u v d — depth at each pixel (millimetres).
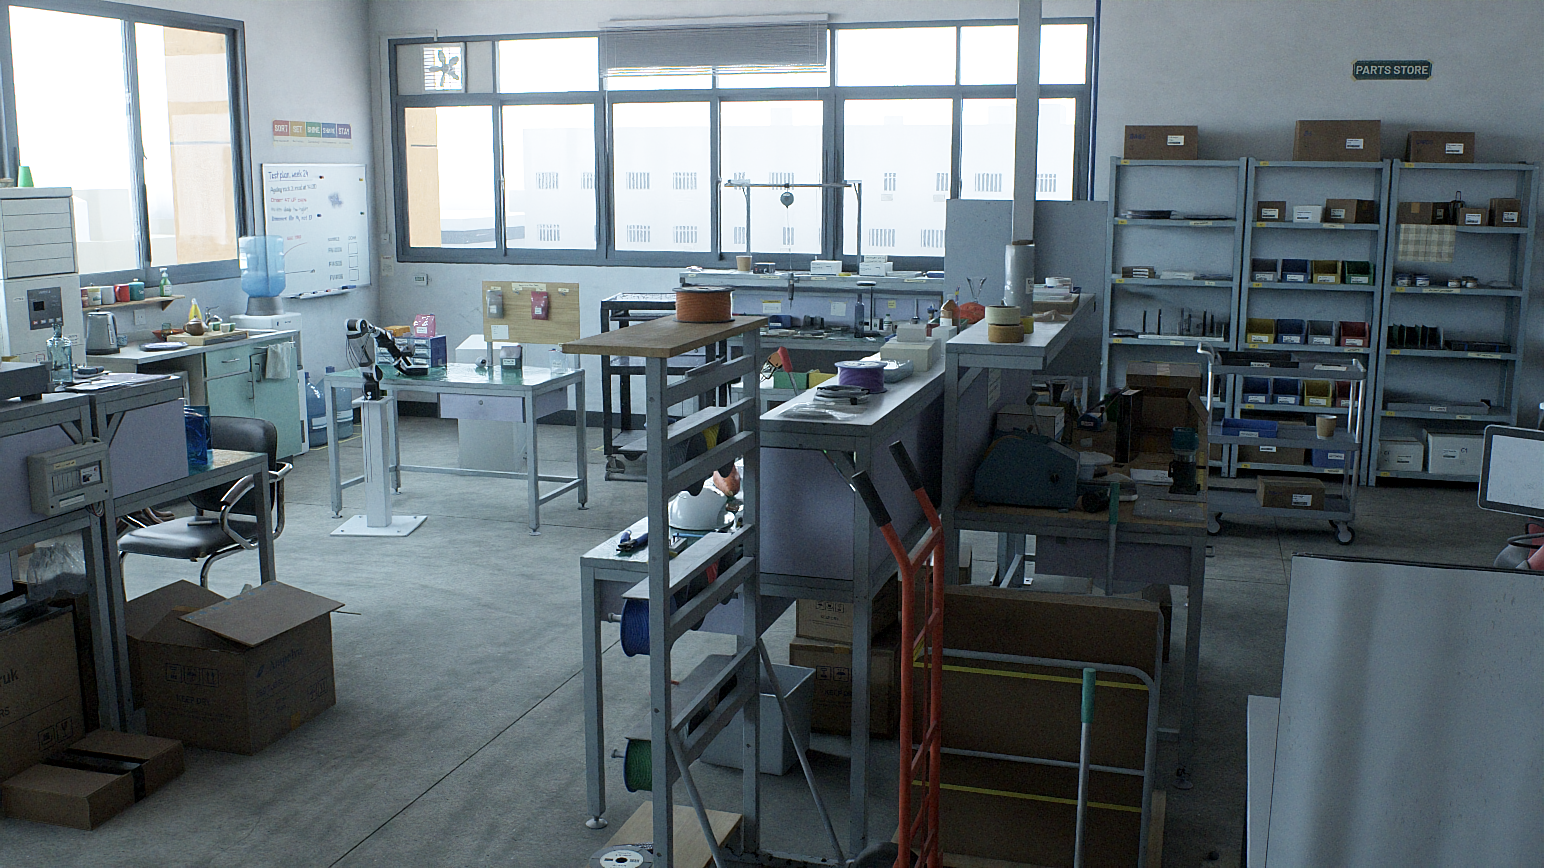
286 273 9237
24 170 6814
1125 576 4100
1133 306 8755
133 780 3964
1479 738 1518
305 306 9483
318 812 3944
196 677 4325
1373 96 8123
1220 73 8355
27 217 6733
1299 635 1561
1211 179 8480
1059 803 3483
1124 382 8856
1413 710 1532
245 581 6192
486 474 7700
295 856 3684
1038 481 4170
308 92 9358
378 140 10123
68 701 4210
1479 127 7981
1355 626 1535
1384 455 8108
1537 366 8115
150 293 8042
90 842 3737
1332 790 1574
